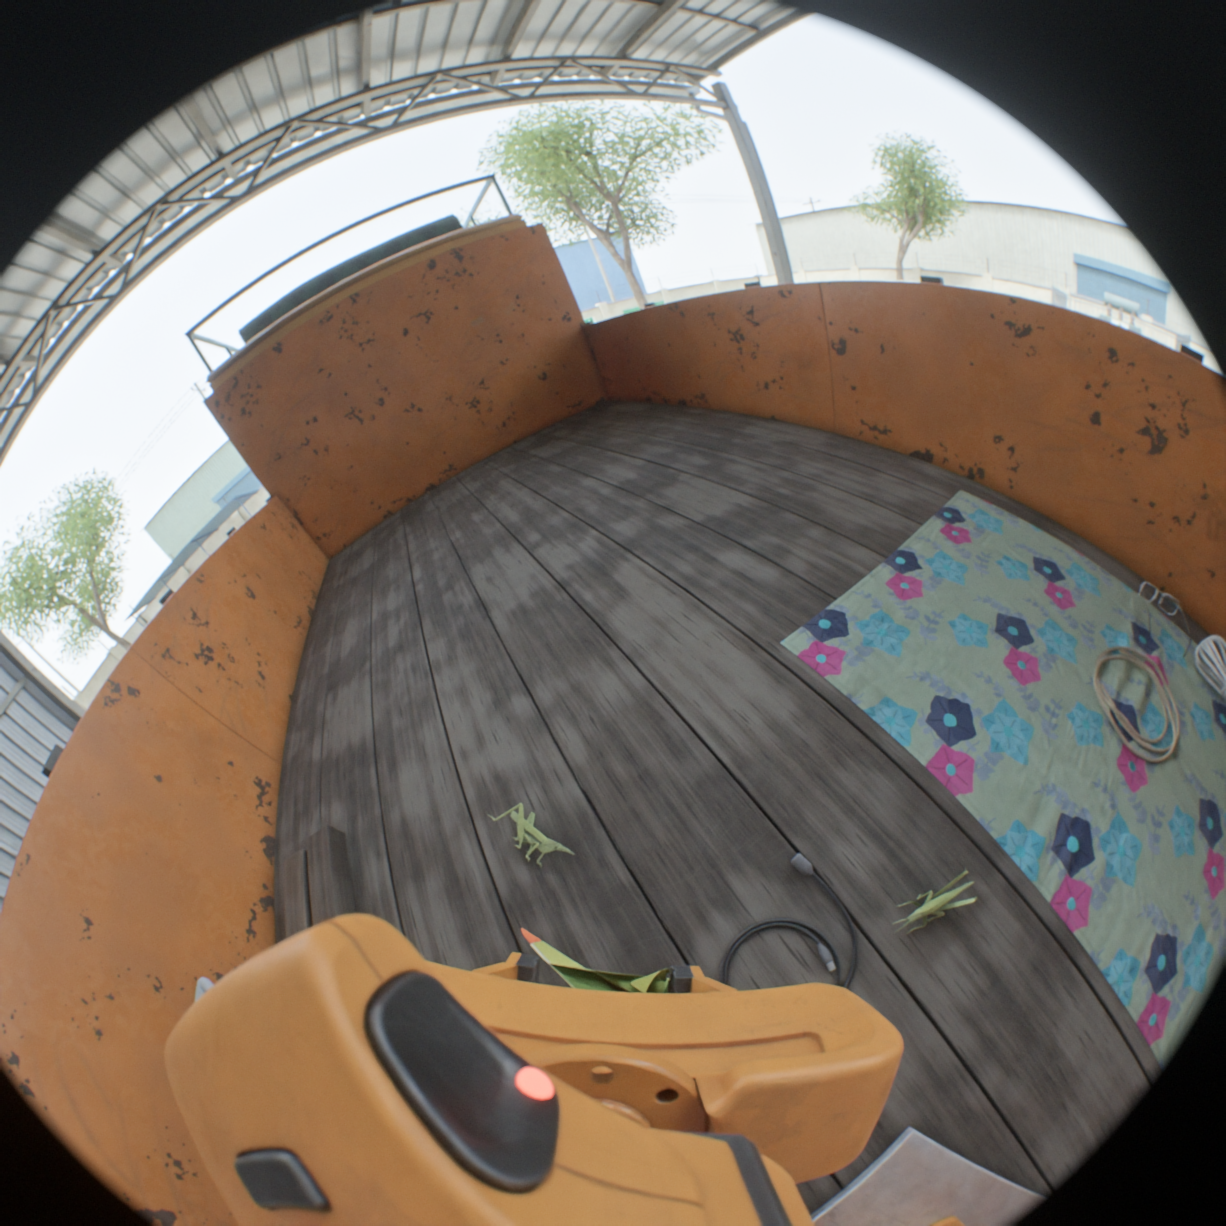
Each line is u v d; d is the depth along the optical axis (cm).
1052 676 35.0
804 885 37.5
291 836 70.3
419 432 184.7
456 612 101.3
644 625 73.7
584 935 42.6
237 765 72.6
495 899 49.3
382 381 158.1
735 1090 5.7
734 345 110.6
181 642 69.7
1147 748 19.2
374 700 89.8
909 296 47.7
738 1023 9.5
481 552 120.1
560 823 54.1
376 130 71.6
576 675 71.5
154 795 45.5
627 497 110.8
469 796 62.3
